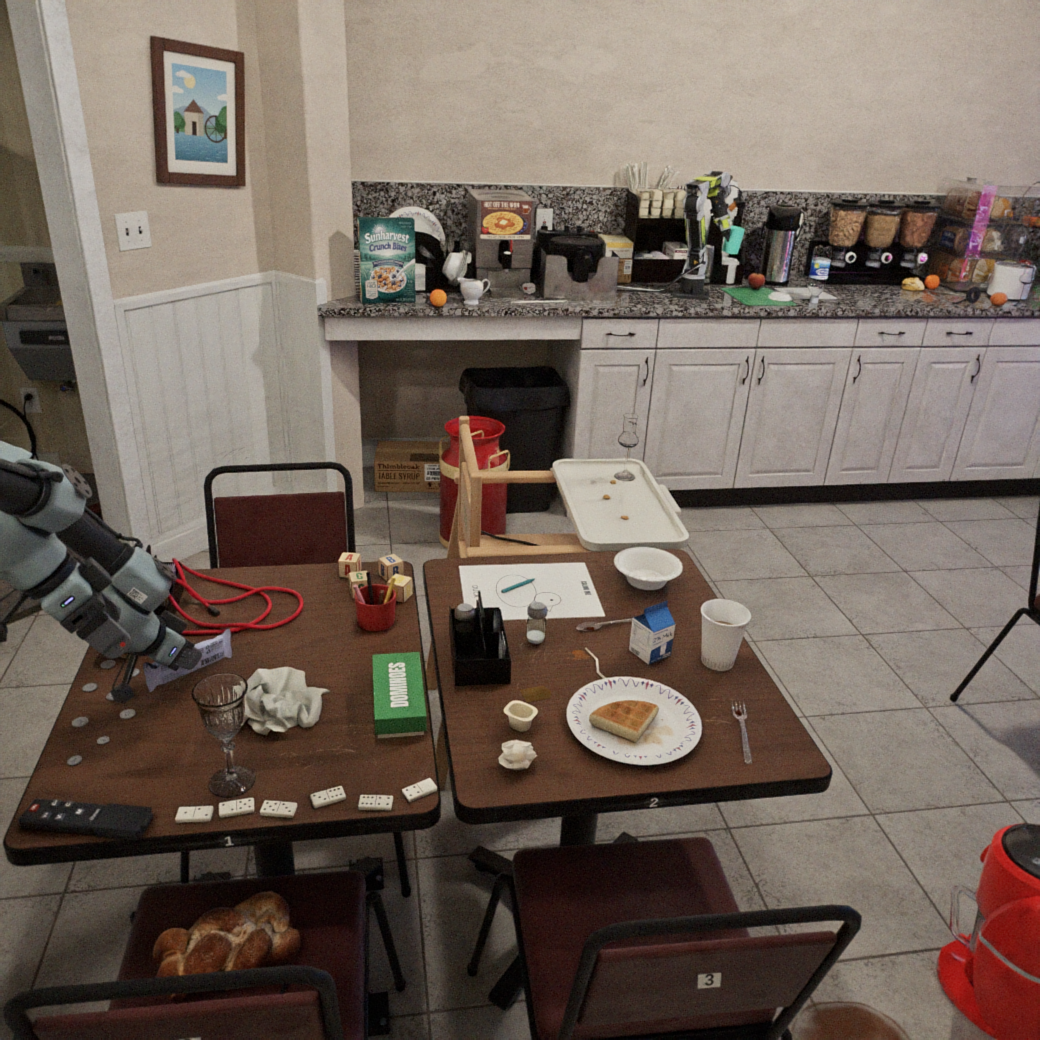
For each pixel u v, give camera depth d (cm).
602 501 231.8
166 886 153.8
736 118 381.7
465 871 216.3
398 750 144.4
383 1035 179.3
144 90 277.7
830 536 381.0
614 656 169.8
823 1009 188.1
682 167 387.3
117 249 285.7
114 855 126.6
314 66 299.7
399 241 327.0
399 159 367.8
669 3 357.7
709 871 161.2
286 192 320.7
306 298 332.9
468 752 144.7
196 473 336.3
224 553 218.1
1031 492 427.2
